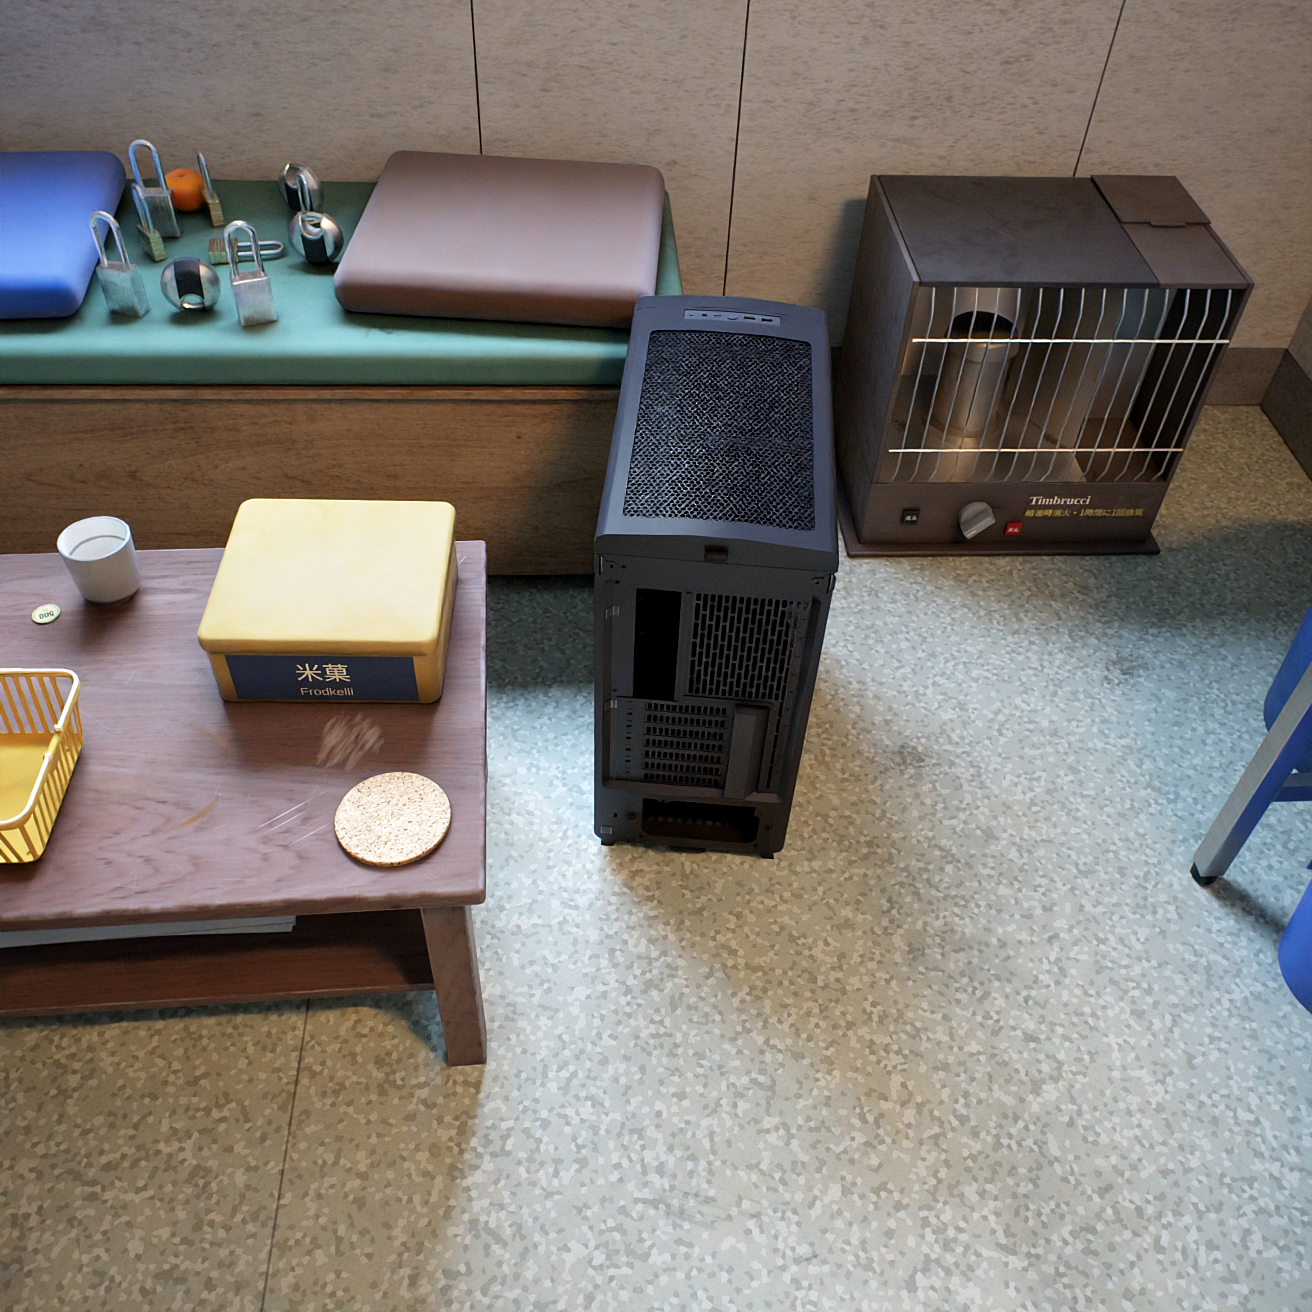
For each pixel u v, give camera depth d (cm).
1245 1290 118.0
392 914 128.9
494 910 144.1
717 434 125.0
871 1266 118.2
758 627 161.7
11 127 176.1
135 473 161.8
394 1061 130.7
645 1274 116.9
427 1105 127.5
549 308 151.7
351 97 175.9
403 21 169.0
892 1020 136.3
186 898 102.1
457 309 152.5
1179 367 180.8
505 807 154.5
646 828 150.3
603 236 159.5
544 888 146.4
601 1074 130.6
